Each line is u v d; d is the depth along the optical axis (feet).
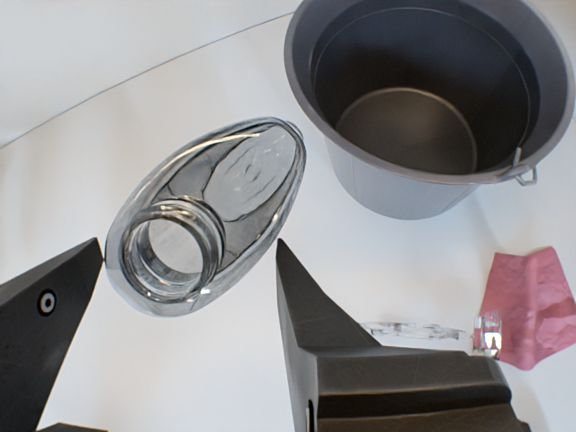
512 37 1.302
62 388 1.690
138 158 2.063
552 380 1.415
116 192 2.011
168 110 2.143
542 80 1.193
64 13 1.670
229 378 1.621
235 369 1.631
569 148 1.748
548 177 1.716
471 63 1.596
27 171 2.167
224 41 2.267
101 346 1.740
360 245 1.741
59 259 0.349
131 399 1.638
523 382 1.437
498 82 1.499
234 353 1.655
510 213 1.689
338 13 1.417
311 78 1.363
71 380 1.699
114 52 2.046
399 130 1.893
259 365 1.625
